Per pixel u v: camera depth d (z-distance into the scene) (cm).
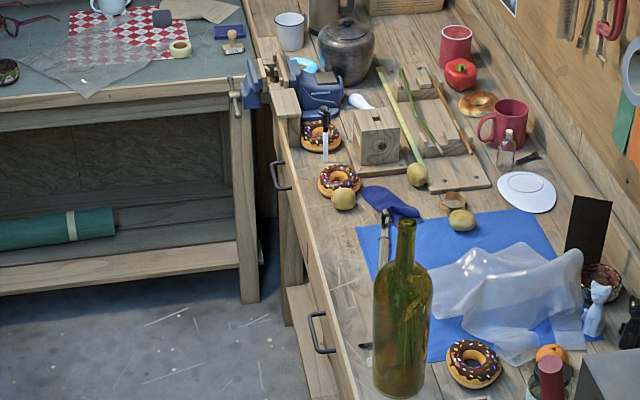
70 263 323.2
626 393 83.7
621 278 201.2
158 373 308.7
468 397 182.0
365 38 258.4
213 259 324.7
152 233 335.1
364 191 230.0
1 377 307.7
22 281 316.6
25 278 317.7
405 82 257.5
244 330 323.1
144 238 333.0
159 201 348.8
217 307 331.4
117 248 329.0
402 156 238.7
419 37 287.9
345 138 247.5
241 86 252.9
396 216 222.4
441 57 272.4
